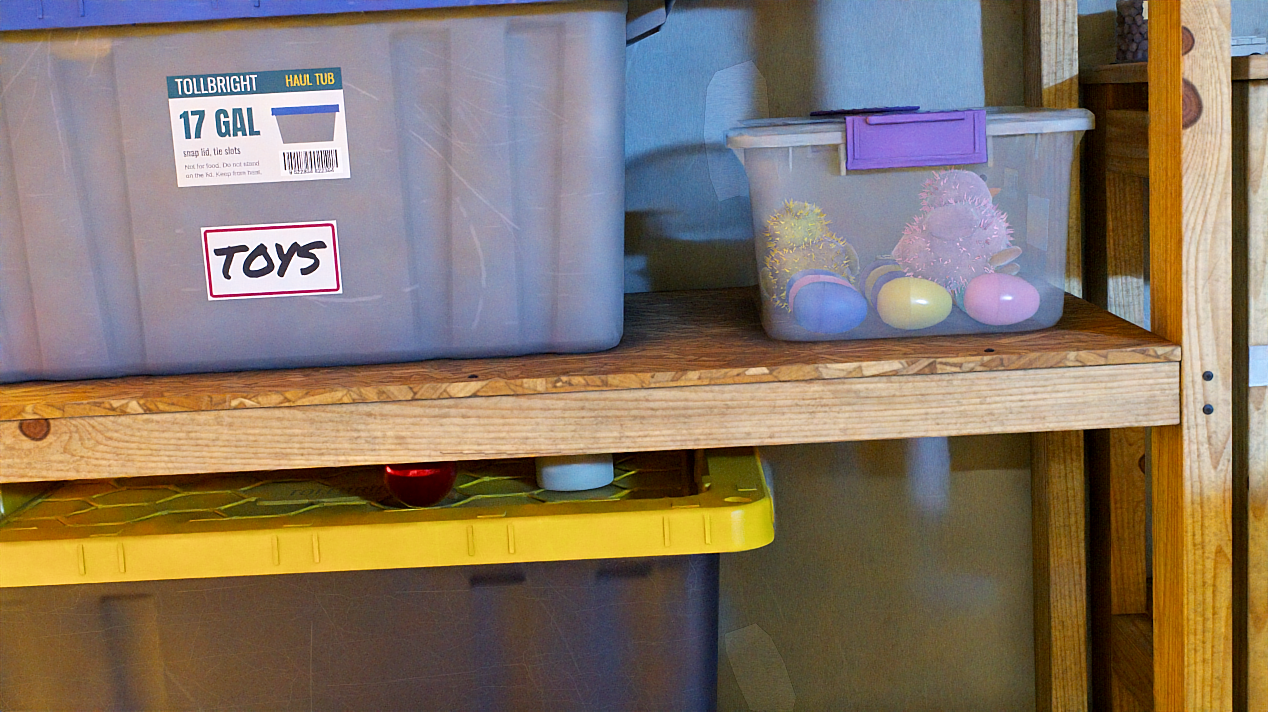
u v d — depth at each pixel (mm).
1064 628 1837
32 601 1428
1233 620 1426
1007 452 1900
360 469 1736
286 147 1397
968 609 1928
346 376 1388
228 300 1424
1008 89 1841
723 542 1369
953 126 1367
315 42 1380
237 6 1335
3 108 1395
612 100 1400
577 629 1429
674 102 1848
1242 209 1352
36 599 1428
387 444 1339
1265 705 1399
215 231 1411
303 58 1383
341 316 1428
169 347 1432
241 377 1412
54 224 1409
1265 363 1355
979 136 1368
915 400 1329
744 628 1934
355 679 1440
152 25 1375
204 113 1391
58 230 1410
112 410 1336
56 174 1401
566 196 1408
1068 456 1809
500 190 1407
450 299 1429
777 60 1840
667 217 1866
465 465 1733
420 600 1425
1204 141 1292
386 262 1418
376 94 1389
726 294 1809
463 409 1334
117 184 1411
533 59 1392
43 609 1430
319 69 1384
